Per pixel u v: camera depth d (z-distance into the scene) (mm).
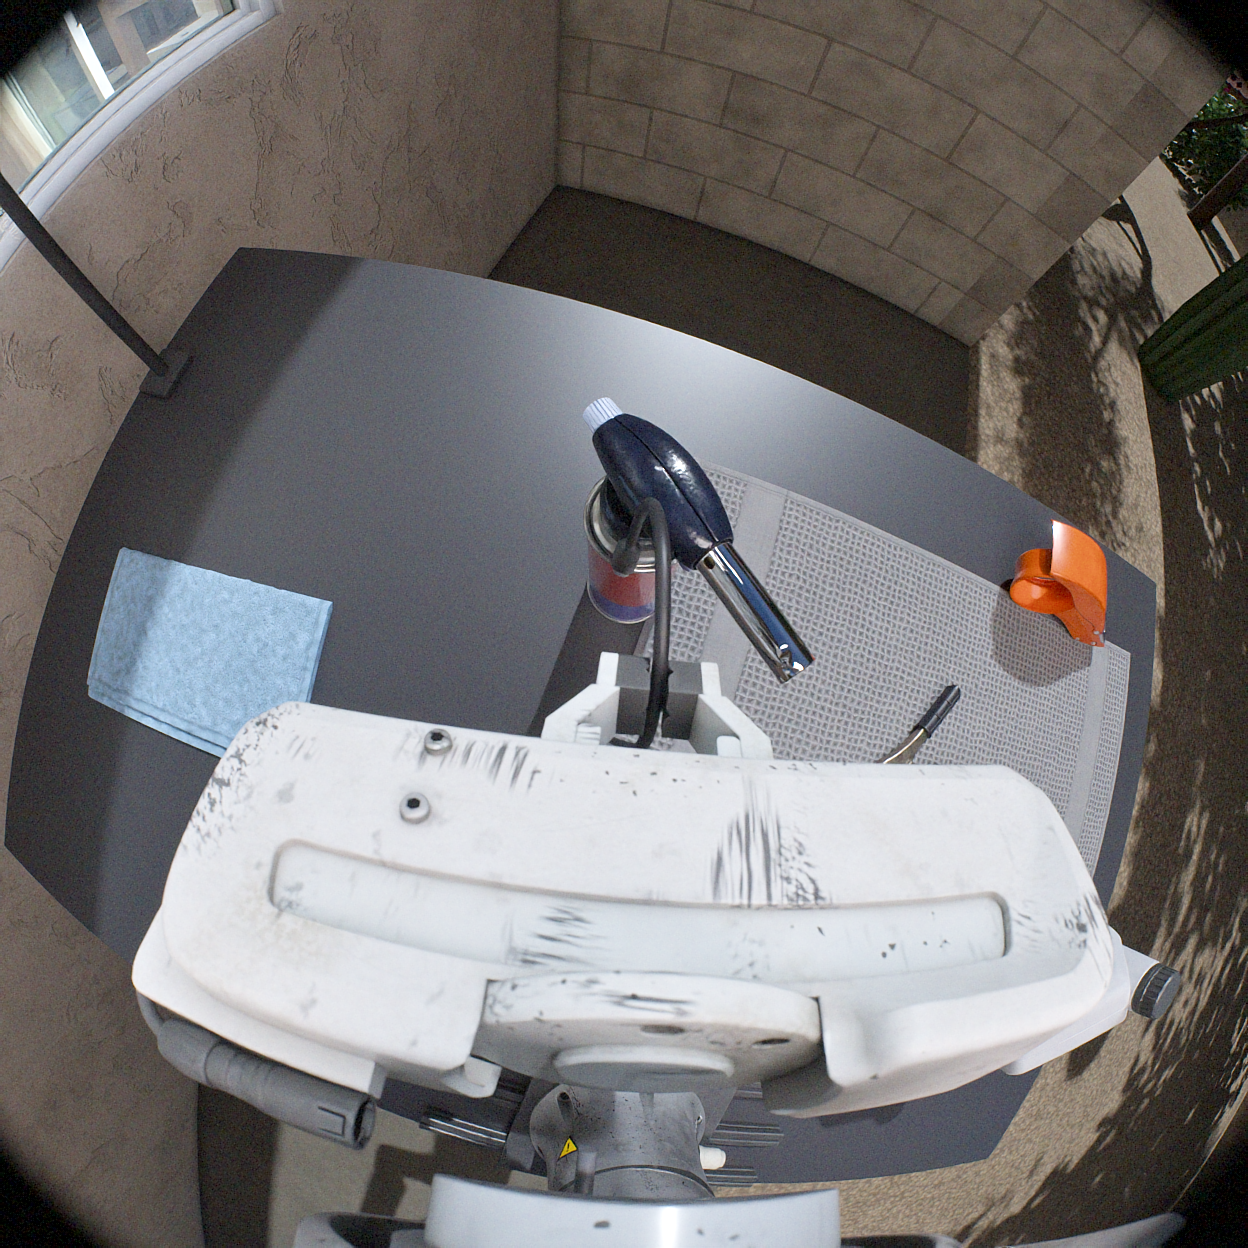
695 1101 374
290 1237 803
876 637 498
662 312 1461
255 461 474
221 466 470
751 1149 395
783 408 535
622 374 524
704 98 1073
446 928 83
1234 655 1566
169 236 426
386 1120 994
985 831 103
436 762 111
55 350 344
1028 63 572
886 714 486
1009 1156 1086
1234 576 1651
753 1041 67
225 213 493
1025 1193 1035
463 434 498
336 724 116
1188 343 1436
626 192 1502
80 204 270
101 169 266
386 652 457
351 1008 66
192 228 455
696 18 820
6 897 377
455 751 115
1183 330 1444
